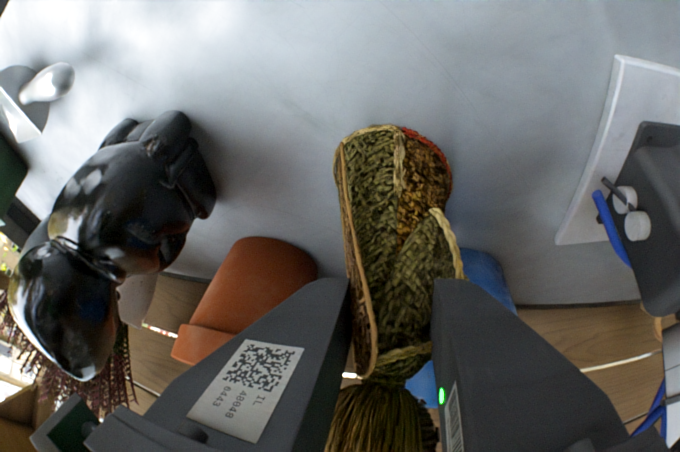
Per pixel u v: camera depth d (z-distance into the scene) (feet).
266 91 0.396
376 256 0.352
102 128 0.471
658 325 0.563
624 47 0.177
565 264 0.683
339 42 0.316
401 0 0.252
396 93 0.373
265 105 0.420
